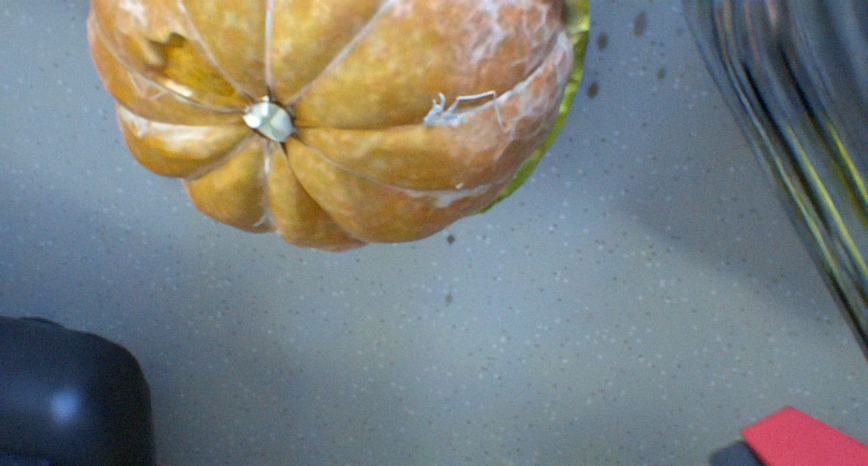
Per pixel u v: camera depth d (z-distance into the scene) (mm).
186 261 286
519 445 297
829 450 62
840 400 270
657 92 239
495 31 180
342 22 174
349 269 278
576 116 245
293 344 294
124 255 289
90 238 288
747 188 246
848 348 262
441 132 184
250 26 177
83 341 275
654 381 278
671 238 256
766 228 250
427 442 302
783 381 270
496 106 187
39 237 291
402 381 293
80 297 299
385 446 306
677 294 263
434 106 181
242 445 316
